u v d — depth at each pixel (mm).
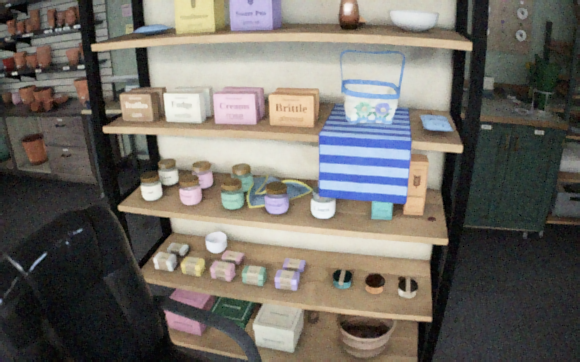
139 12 1582
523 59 2889
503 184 2625
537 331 1964
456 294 2318
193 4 1295
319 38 1154
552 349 1830
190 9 1304
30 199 3536
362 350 1707
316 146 1692
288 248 1909
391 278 1686
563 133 2376
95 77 1373
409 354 1743
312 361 1741
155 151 1842
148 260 1828
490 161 2589
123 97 1455
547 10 2680
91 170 3654
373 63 1504
